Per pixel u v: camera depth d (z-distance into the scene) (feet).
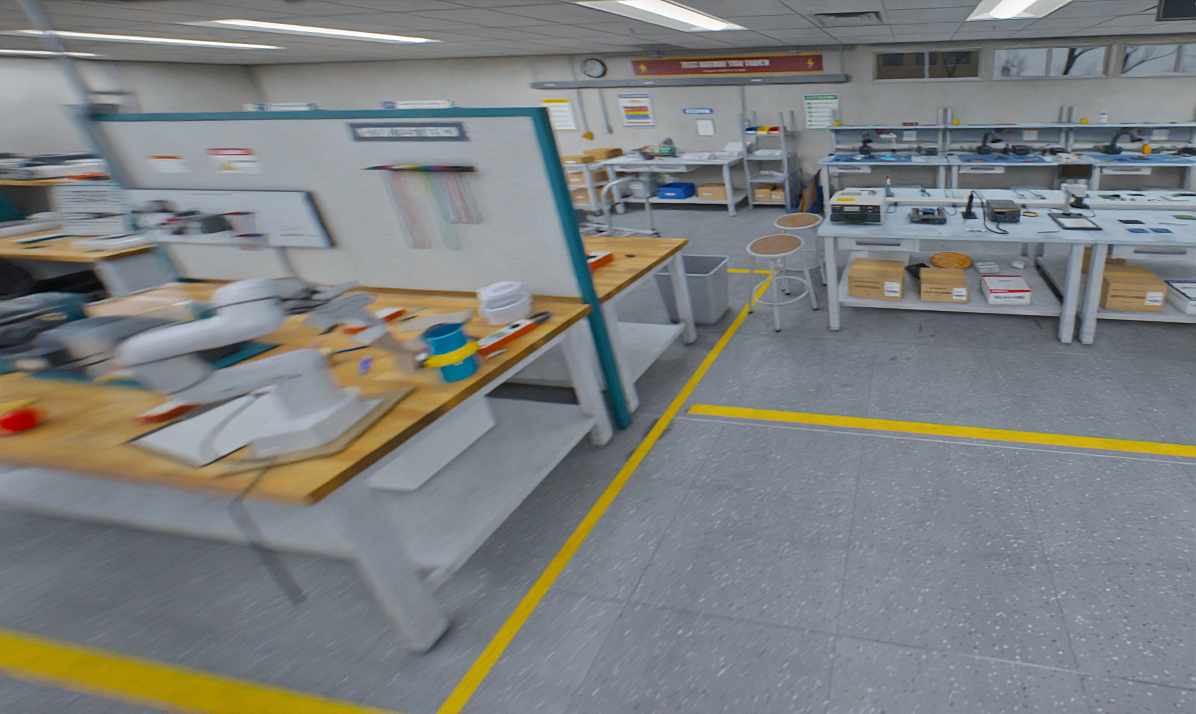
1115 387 6.071
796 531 4.170
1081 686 3.055
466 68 17.056
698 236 12.824
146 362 2.356
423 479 4.230
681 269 6.967
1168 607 3.507
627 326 7.015
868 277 7.779
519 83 16.960
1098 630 3.367
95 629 3.499
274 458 2.809
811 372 6.523
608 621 3.486
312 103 17.067
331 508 2.819
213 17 8.047
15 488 4.257
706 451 5.122
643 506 4.453
